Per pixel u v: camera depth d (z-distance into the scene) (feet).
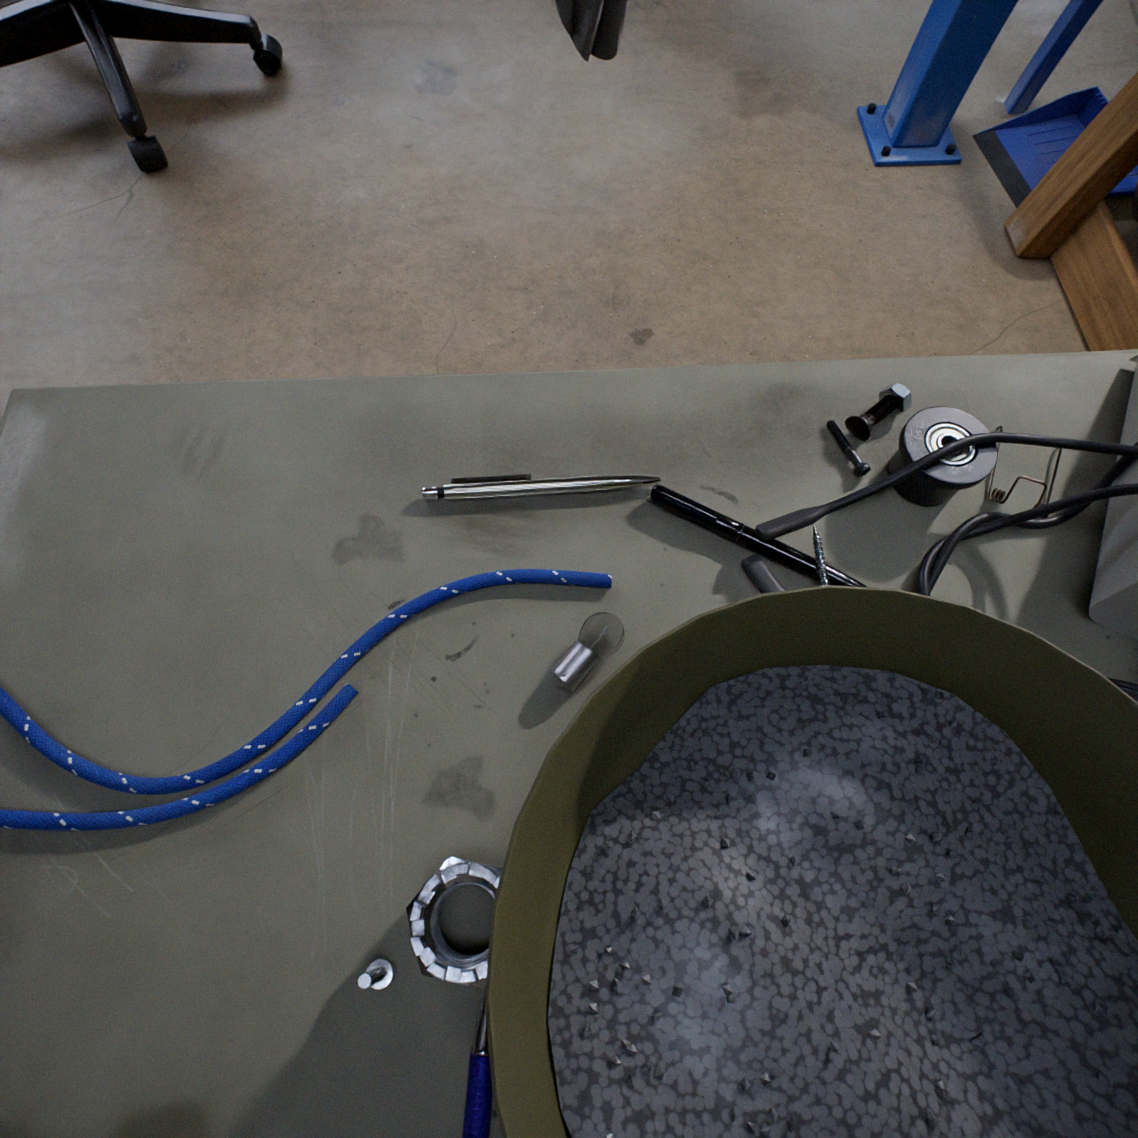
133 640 1.238
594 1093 0.817
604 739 0.954
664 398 1.450
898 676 1.033
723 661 1.012
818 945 0.913
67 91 5.174
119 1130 0.965
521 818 0.806
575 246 4.587
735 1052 0.845
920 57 4.533
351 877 1.085
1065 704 0.923
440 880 0.991
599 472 1.379
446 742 1.166
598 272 4.497
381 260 4.534
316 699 1.173
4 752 1.160
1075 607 1.265
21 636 1.241
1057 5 5.527
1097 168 4.004
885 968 0.922
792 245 4.591
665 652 0.915
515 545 1.314
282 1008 1.014
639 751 1.045
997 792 0.988
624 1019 0.868
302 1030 1.003
